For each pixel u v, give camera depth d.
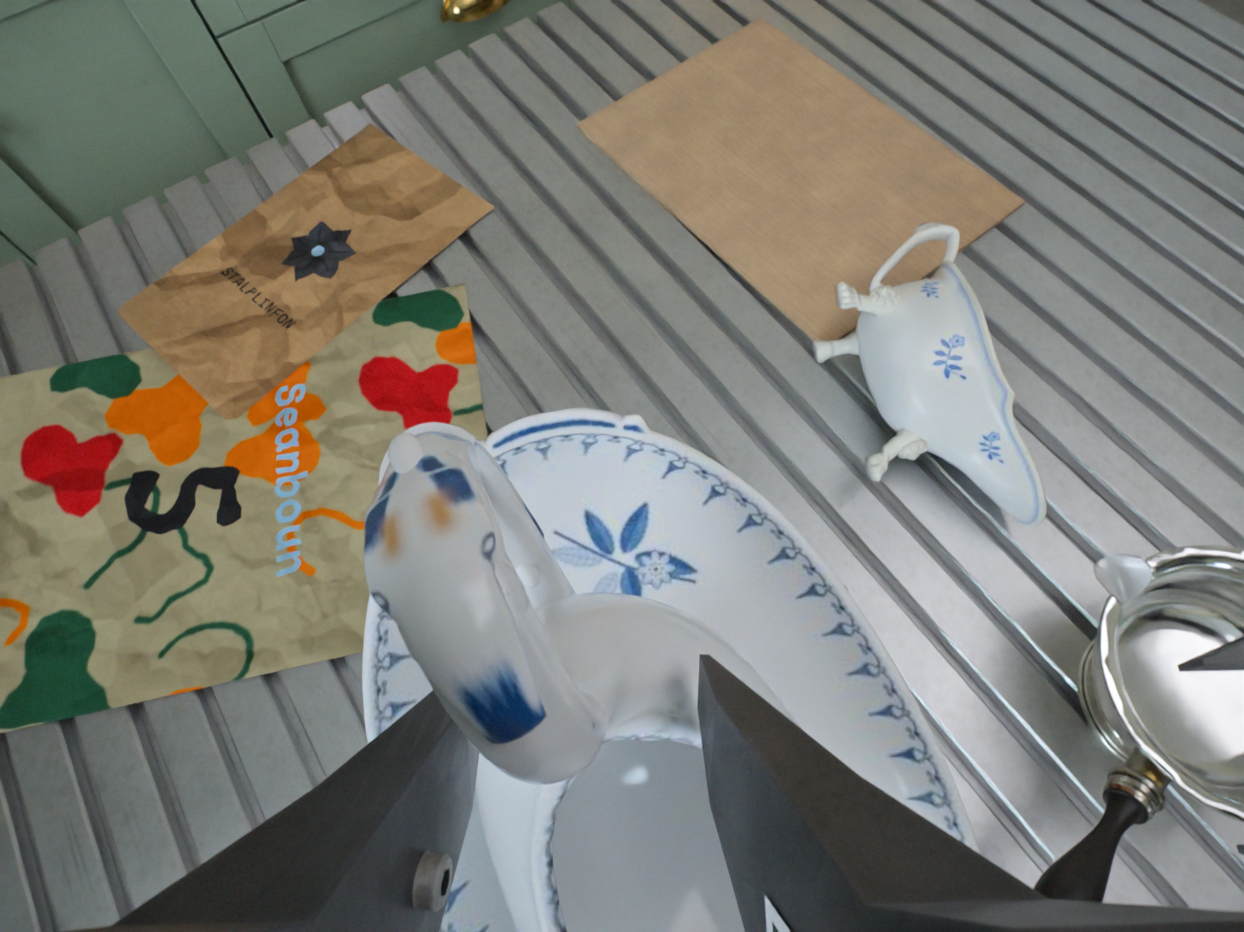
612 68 0.677
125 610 0.473
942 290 0.450
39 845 0.416
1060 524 0.475
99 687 0.451
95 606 0.475
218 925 0.061
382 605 0.069
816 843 0.074
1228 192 0.576
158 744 0.437
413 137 0.652
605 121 0.641
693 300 0.559
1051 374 0.515
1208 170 0.586
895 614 0.447
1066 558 0.456
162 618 0.469
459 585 0.067
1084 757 0.407
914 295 0.450
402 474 0.079
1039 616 0.442
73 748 0.445
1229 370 0.507
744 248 0.571
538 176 0.623
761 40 0.677
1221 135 0.602
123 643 0.463
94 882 0.406
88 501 0.508
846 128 0.622
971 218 0.573
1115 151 0.600
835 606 0.200
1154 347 0.523
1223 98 0.620
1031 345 0.524
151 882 0.404
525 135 0.645
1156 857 0.385
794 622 0.209
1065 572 0.452
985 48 0.663
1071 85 0.636
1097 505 0.470
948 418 0.437
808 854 0.076
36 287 0.604
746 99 0.644
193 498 0.505
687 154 0.619
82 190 0.841
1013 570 0.455
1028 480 0.426
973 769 0.412
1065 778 0.409
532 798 0.122
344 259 0.592
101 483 0.514
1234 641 0.156
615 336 0.547
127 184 0.864
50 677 0.456
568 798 0.176
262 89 0.866
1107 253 0.558
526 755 0.074
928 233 0.487
